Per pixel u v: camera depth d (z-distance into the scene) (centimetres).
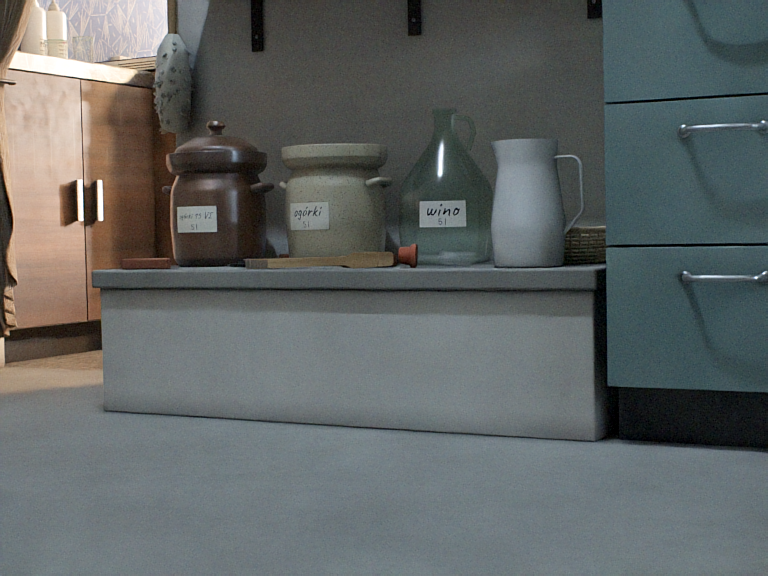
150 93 420.3
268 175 293.0
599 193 256.2
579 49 256.5
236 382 247.7
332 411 237.9
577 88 257.1
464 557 141.0
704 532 149.7
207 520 161.7
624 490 174.7
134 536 153.7
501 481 182.9
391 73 276.7
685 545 143.9
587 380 214.1
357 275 232.0
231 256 267.9
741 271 198.1
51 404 276.0
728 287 199.2
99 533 155.6
